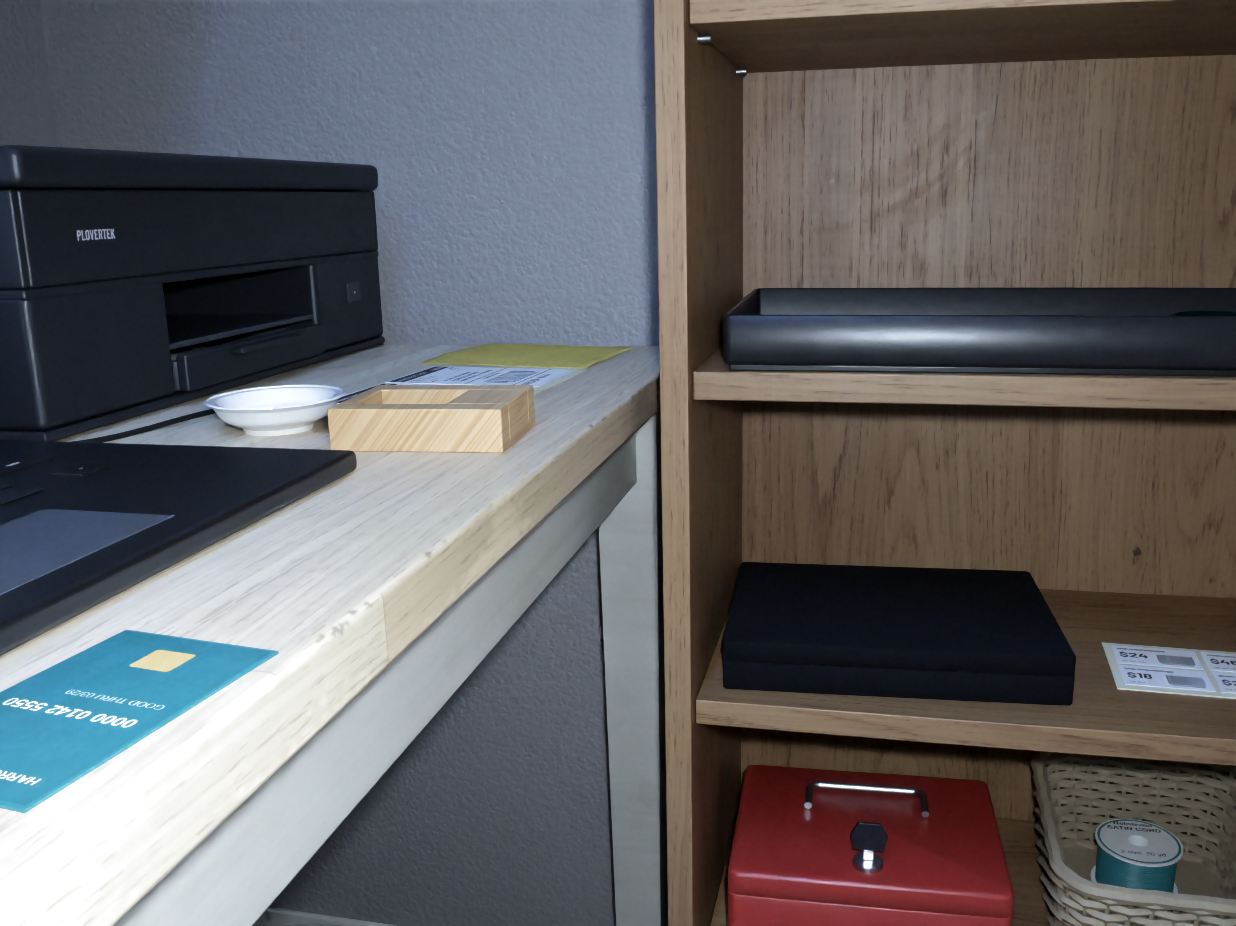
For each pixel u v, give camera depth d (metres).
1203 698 0.702
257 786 0.274
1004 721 0.680
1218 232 0.815
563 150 0.943
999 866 0.764
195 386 0.685
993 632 0.731
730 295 0.834
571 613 1.048
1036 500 0.894
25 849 0.204
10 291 0.551
